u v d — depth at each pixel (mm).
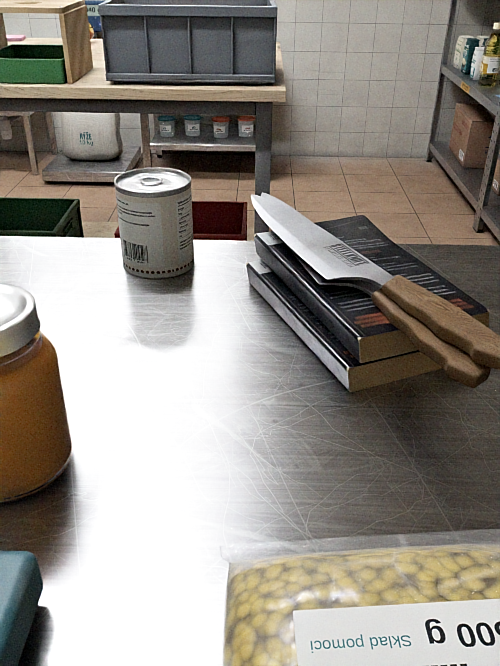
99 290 567
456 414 426
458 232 3002
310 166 3830
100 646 285
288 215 571
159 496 361
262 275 548
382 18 3590
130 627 292
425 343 406
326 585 263
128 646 285
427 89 3785
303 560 280
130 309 539
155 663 278
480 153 3387
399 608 243
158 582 313
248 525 344
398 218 3142
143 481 370
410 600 253
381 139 3945
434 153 3770
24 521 344
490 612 240
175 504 356
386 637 234
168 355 481
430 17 3583
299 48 3680
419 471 380
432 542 335
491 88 3092
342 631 237
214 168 3776
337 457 389
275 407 430
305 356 482
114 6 1433
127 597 306
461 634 234
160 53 1493
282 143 3969
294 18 3598
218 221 2244
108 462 383
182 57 1498
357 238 560
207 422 416
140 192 544
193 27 1465
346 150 3985
